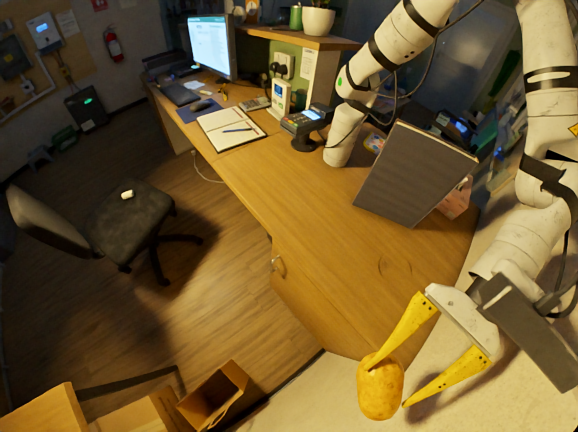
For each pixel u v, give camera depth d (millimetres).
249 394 795
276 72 916
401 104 1783
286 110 788
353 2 2576
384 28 241
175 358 869
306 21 593
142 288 1072
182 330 961
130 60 1948
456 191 520
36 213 403
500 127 995
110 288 1043
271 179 616
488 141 811
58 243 435
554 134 95
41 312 851
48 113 1588
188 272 1157
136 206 873
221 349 922
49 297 925
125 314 967
